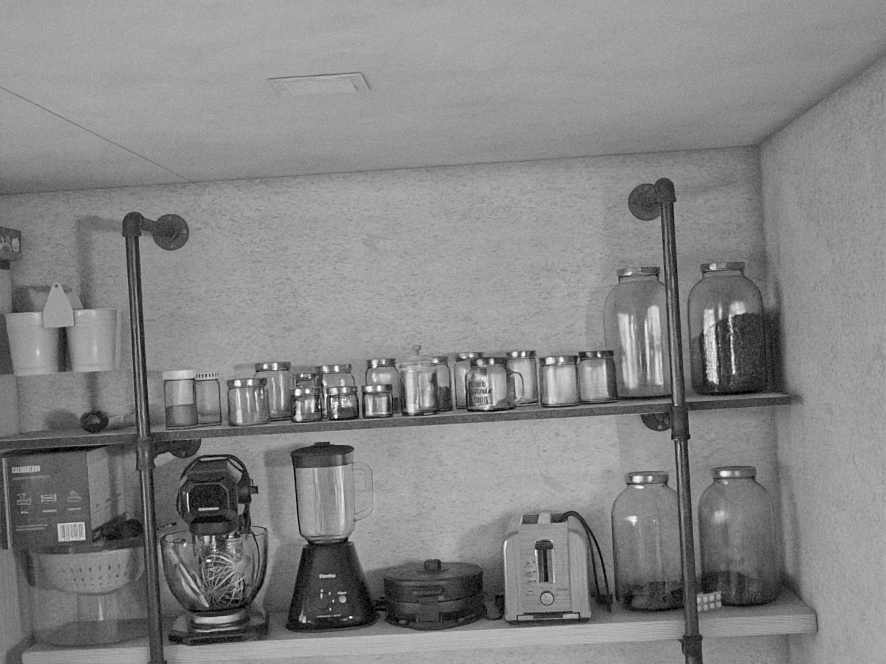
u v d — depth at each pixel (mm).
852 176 2157
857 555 2266
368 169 2886
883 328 2034
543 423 2906
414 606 2668
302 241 2927
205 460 2770
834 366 2345
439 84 1961
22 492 2658
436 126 2351
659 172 2894
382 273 2920
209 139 2345
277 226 2929
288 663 2930
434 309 2915
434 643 2621
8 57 1622
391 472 2920
